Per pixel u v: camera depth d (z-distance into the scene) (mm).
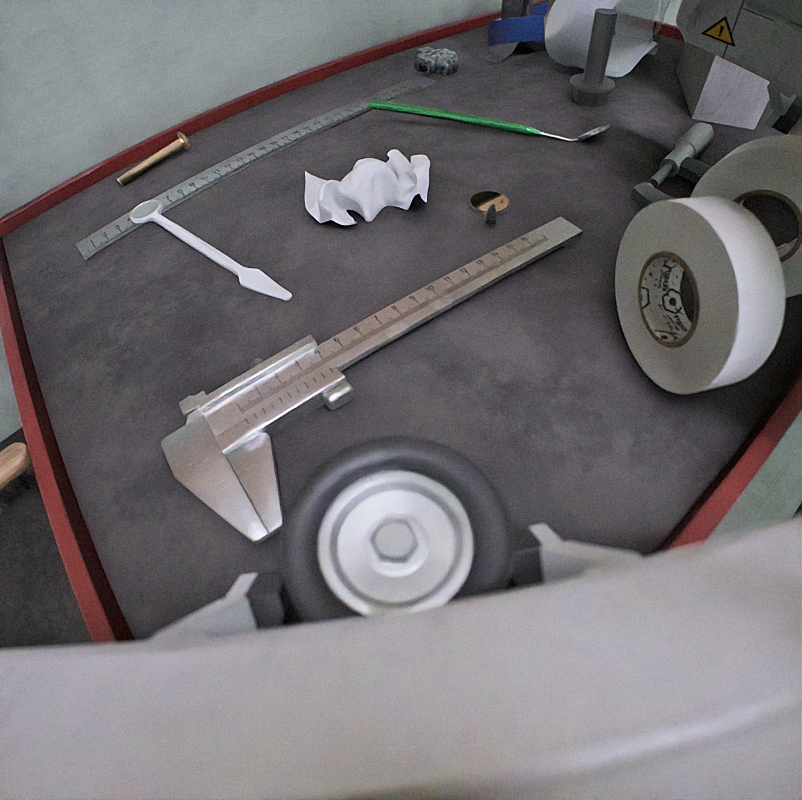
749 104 269
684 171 242
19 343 218
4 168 276
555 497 157
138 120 315
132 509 168
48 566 323
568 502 155
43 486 166
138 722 54
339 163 284
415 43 402
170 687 61
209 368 201
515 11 340
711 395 171
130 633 145
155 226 270
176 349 210
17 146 272
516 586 110
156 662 68
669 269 161
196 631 91
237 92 348
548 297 205
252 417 174
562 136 284
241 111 354
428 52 354
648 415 169
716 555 69
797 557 62
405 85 346
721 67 256
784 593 55
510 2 338
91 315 231
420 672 58
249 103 353
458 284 205
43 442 179
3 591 314
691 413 168
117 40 268
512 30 333
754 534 72
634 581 68
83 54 261
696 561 69
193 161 312
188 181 294
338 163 284
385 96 336
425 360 192
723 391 171
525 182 256
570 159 267
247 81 346
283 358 188
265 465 166
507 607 70
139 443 184
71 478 178
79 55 260
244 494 161
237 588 114
